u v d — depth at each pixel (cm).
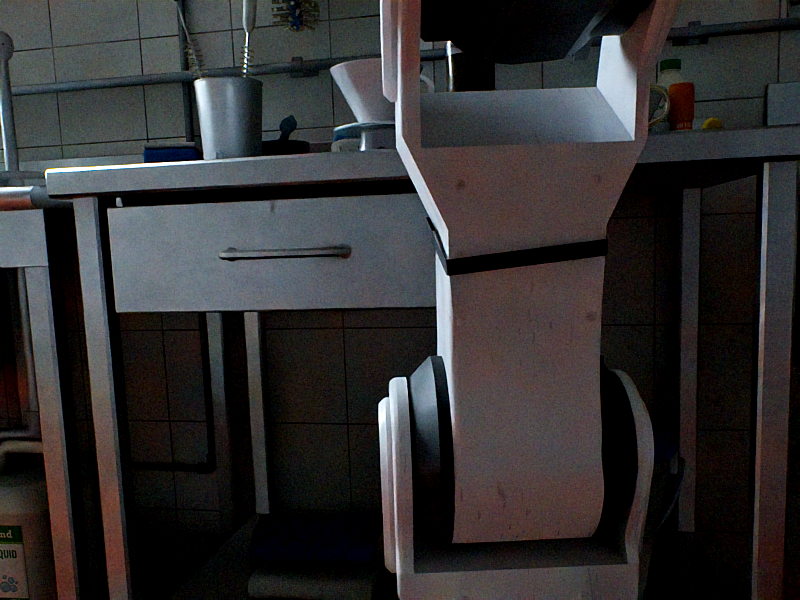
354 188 96.5
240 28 148.2
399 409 53.8
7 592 117.4
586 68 136.3
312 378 155.1
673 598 112.8
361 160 84.5
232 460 154.8
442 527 52.9
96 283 96.9
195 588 121.8
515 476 51.2
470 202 48.3
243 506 162.4
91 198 95.4
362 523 122.0
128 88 154.6
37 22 156.7
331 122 147.1
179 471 164.4
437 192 48.1
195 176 88.7
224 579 124.7
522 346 50.6
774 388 82.0
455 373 51.0
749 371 137.7
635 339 141.0
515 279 49.5
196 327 158.9
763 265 80.7
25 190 93.5
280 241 88.9
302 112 147.9
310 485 158.5
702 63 132.3
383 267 86.9
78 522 104.2
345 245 87.2
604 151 47.7
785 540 84.1
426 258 85.7
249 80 123.9
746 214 134.2
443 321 54.8
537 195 48.3
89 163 156.5
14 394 170.2
